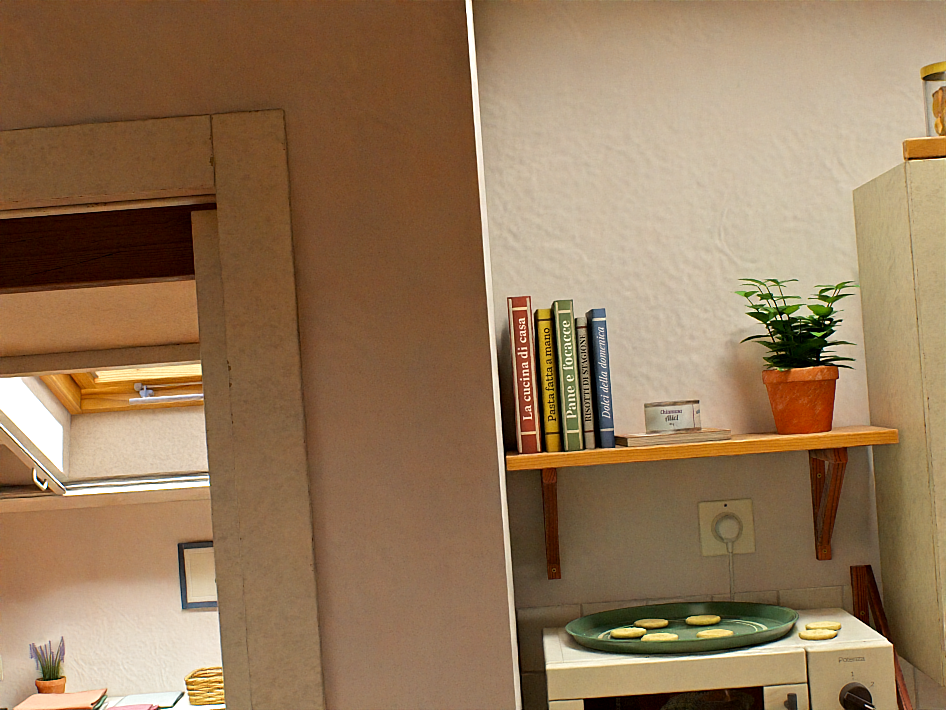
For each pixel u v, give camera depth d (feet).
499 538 4.813
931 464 6.650
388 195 4.841
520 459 7.109
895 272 7.012
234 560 5.179
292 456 4.796
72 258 10.250
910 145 6.670
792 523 7.726
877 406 7.543
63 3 4.877
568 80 7.795
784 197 7.758
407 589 4.816
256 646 4.788
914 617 7.095
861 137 7.755
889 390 7.280
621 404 7.757
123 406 16.186
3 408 14.140
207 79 4.862
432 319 4.831
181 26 4.867
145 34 4.869
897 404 7.147
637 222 7.773
